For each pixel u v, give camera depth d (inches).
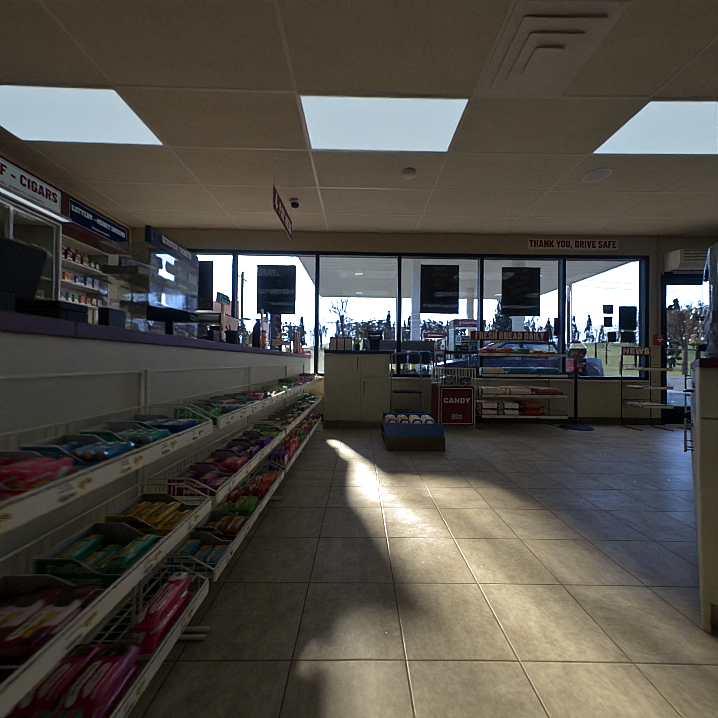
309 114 96.96
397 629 40.58
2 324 24.37
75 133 107.25
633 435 155.23
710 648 39.00
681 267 177.09
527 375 163.17
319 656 36.80
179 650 37.46
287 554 55.85
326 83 86.38
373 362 161.37
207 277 184.78
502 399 182.61
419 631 40.34
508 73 82.25
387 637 39.40
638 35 73.66
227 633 39.76
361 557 55.22
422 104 92.74
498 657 37.03
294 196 144.99
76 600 21.94
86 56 80.23
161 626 31.31
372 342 173.94
